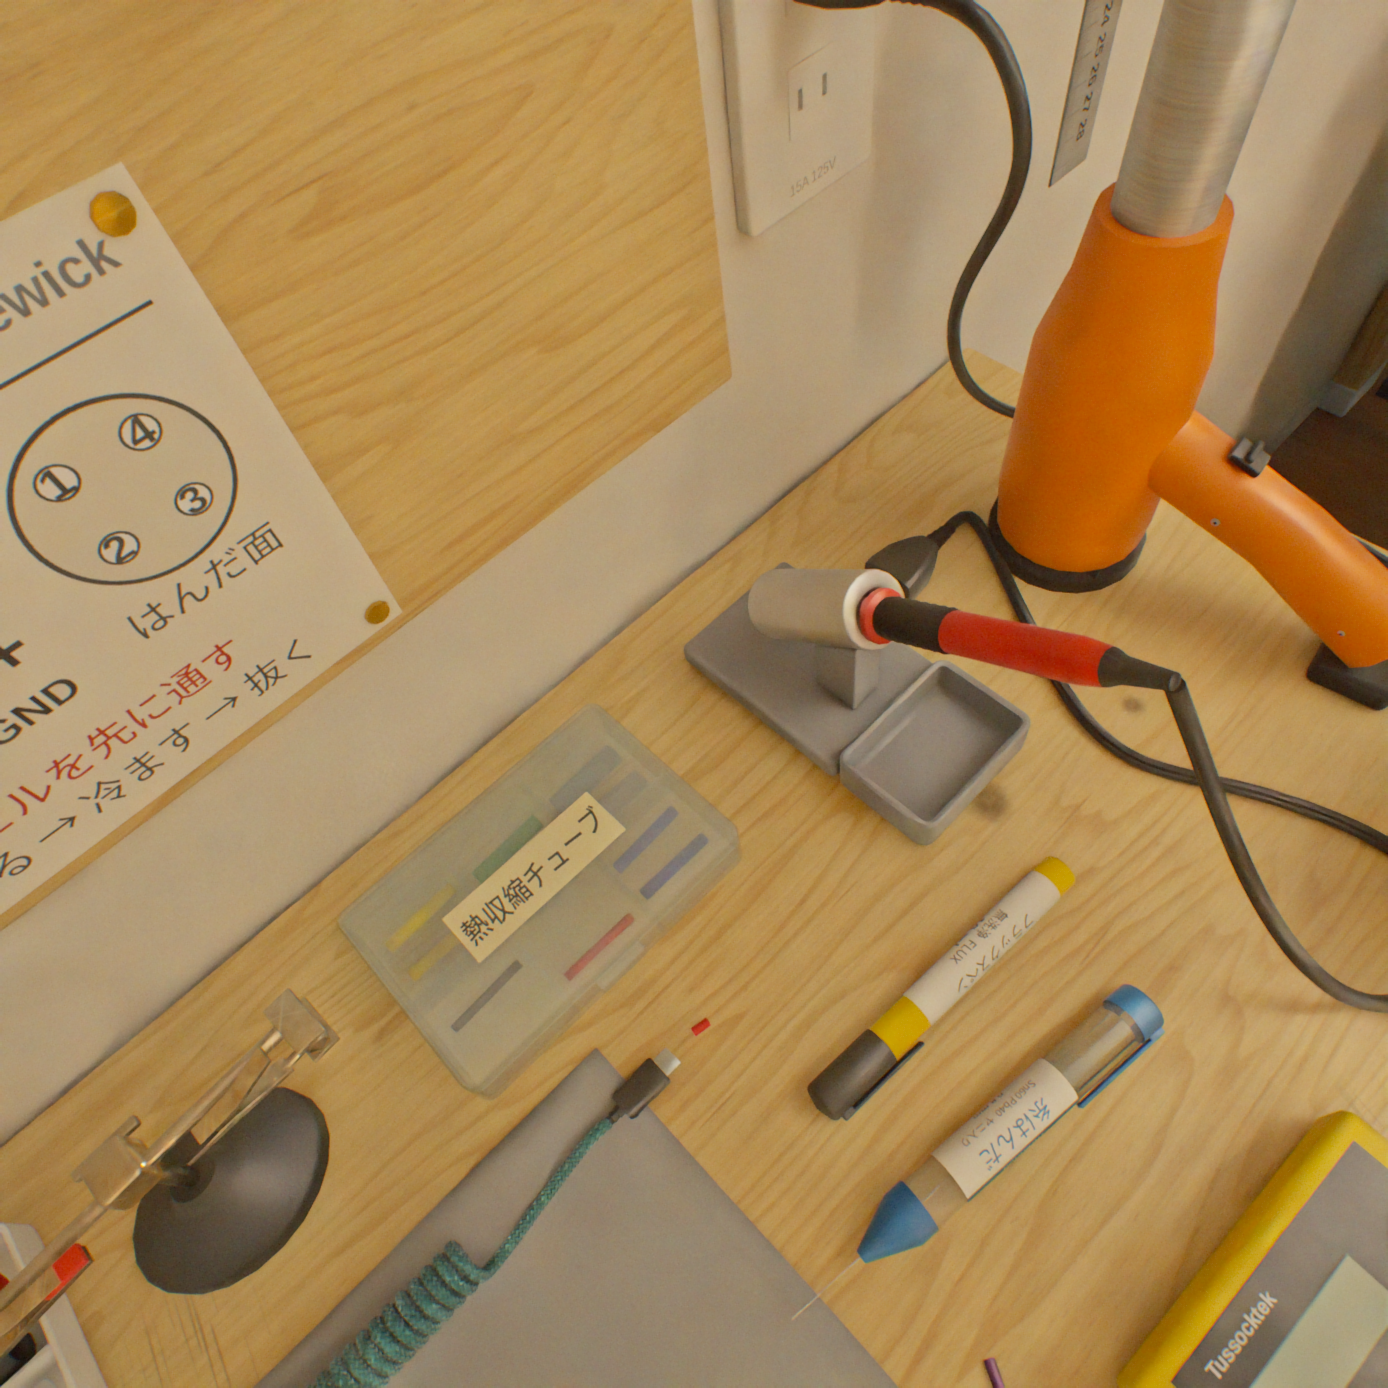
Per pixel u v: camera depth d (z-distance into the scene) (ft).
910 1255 1.014
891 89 1.241
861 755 1.304
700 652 1.408
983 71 1.355
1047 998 1.137
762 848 1.281
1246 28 0.853
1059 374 1.172
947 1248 1.013
